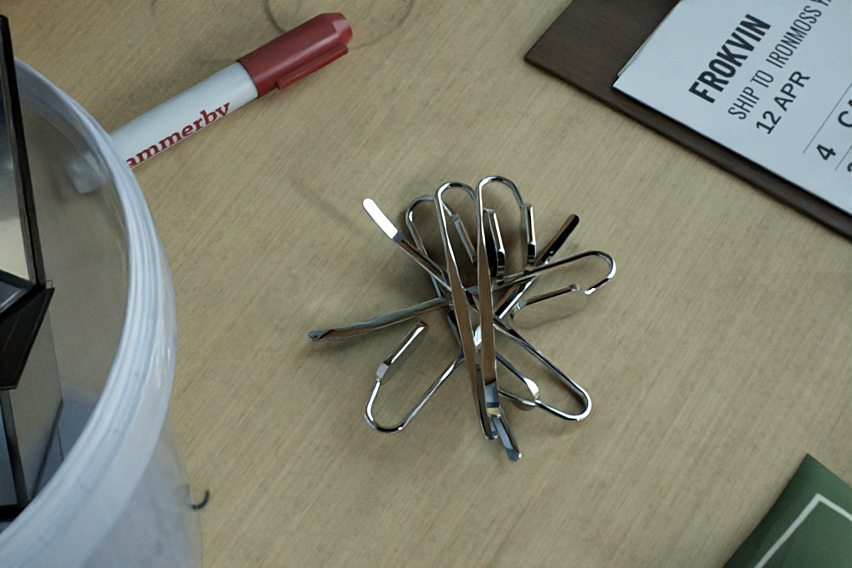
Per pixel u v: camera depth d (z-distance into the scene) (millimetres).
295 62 691
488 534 597
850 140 666
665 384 623
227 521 605
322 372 633
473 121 688
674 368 626
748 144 668
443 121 689
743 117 675
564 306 634
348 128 689
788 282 642
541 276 649
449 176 675
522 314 629
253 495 609
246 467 615
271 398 629
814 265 645
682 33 698
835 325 631
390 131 688
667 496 600
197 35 719
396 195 672
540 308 630
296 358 637
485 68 701
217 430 623
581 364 629
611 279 639
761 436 610
